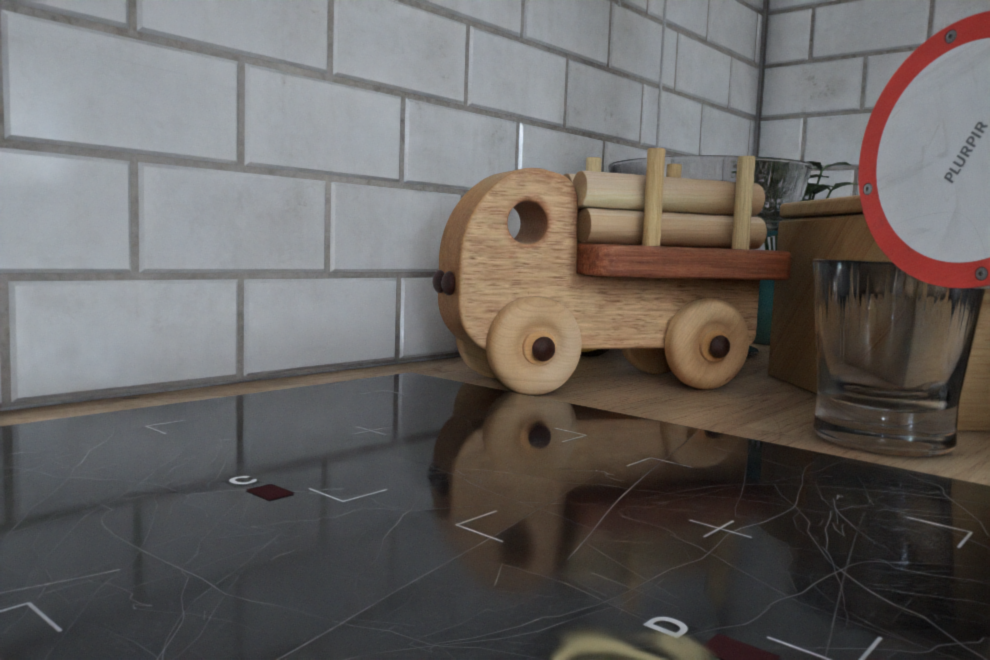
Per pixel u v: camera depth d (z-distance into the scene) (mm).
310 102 593
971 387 497
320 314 618
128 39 492
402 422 450
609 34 877
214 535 272
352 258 636
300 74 587
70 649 195
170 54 511
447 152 705
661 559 265
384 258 661
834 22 1096
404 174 672
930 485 364
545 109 802
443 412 480
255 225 569
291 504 306
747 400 577
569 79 829
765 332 926
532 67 781
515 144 773
